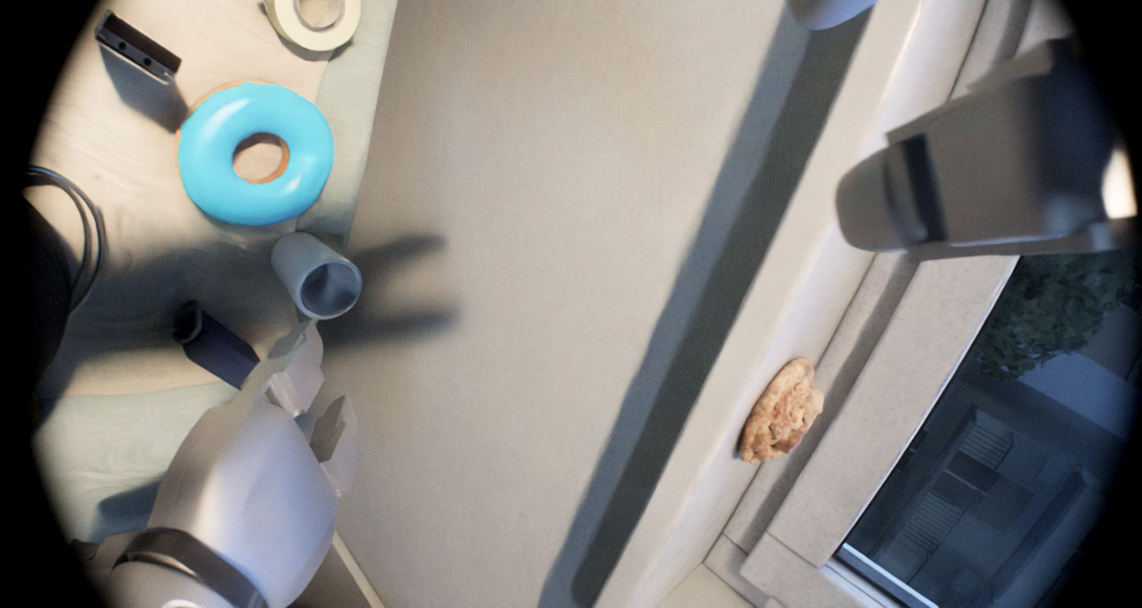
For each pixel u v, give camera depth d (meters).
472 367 0.583
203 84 0.275
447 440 0.625
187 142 0.258
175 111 0.270
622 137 0.428
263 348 0.383
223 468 0.174
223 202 0.284
